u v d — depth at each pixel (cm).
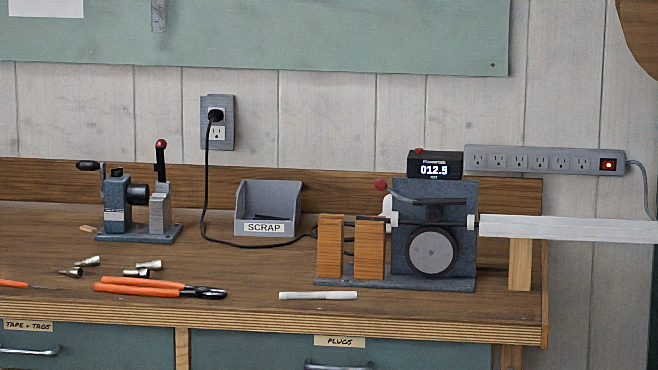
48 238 326.9
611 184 340.0
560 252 344.9
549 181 341.4
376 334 285.3
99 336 296.4
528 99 337.6
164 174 328.9
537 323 281.4
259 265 311.2
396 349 290.2
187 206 349.7
